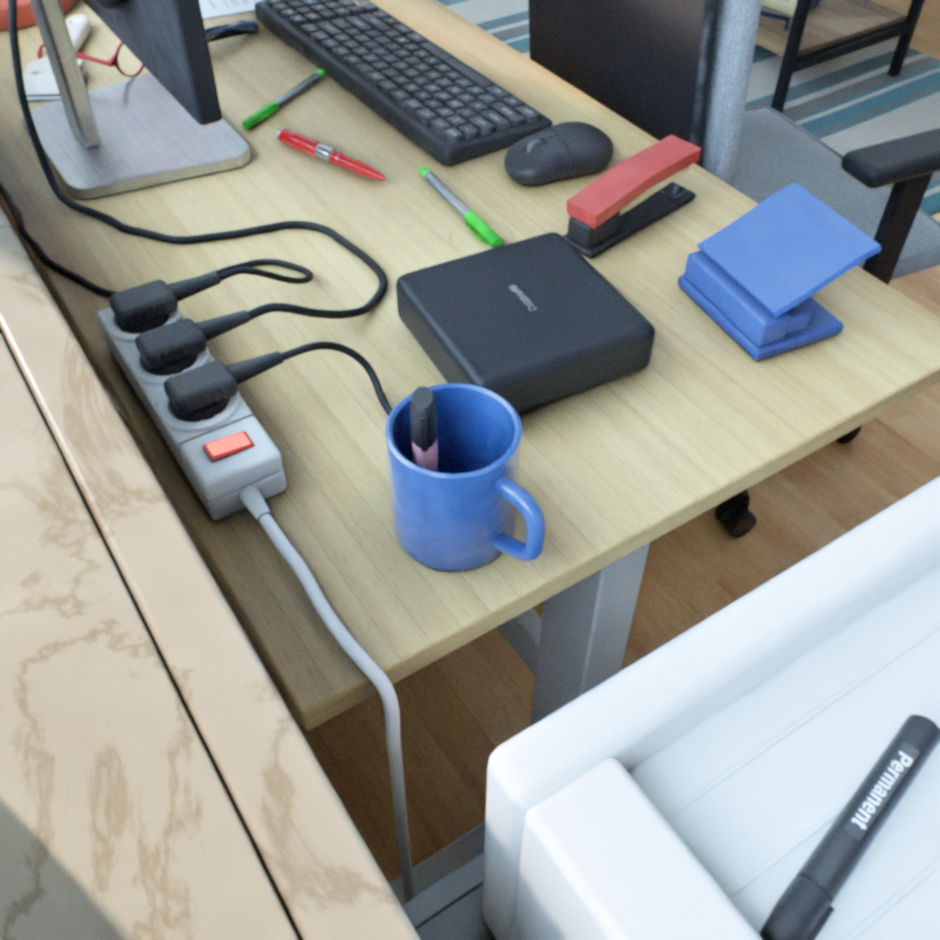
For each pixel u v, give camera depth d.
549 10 1.214
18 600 0.413
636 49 1.063
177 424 0.618
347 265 0.812
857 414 0.695
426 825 1.207
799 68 2.425
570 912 0.388
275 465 0.610
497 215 0.869
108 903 0.327
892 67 2.686
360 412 0.686
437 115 0.957
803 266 0.717
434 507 0.543
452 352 0.666
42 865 0.336
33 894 0.329
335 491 0.633
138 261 0.812
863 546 0.485
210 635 0.402
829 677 0.471
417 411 0.525
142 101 0.985
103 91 1.000
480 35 1.143
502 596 0.576
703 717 0.450
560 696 0.938
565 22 1.187
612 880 0.371
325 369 0.718
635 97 1.102
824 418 0.687
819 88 2.643
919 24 2.978
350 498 0.629
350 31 1.091
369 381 0.710
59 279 0.793
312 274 0.783
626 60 1.090
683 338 0.749
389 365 0.722
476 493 0.536
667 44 1.005
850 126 2.492
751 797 0.428
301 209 0.872
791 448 0.668
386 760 1.267
